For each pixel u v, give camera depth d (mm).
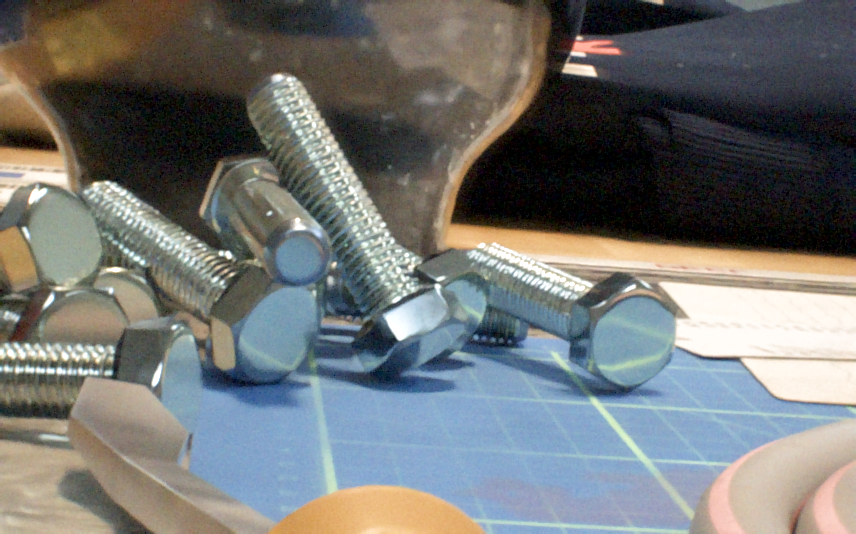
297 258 373
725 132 745
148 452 298
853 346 515
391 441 351
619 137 773
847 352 491
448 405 388
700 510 270
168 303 427
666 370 449
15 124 965
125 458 289
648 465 348
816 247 790
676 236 789
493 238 728
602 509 313
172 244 404
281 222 376
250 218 394
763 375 448
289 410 371
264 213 387
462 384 412
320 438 349
